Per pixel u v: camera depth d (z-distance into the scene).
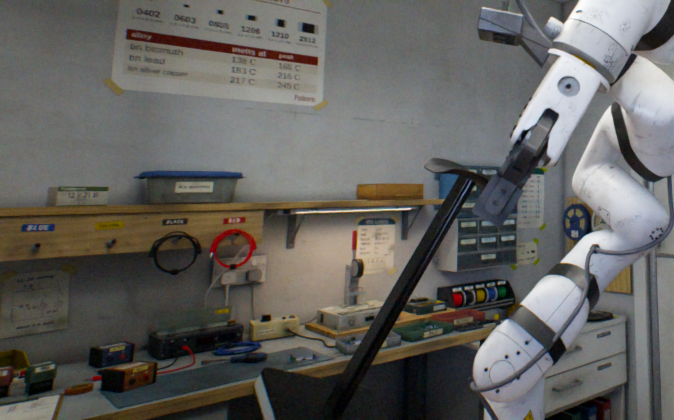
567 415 2.318
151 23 1.750
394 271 2.227
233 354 1.557
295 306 1.954
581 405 2.460
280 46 2.017
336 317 1.763
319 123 2.086
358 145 2.183
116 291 1.617
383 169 2.245
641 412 2.457
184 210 1.582
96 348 1.475
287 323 1.754
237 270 1.827
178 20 1.803
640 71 0.765
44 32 1.571
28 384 1.254
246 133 1.907
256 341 1.704
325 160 2.086
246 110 1.915
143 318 1.654
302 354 1.536
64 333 1.529
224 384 1.300
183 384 1.299
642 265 2.534
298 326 1.773
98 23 1.658
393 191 2.075
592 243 0.904
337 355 1.526
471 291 2.388
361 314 1.795
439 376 2.193
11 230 1.336
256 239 1.708
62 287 1.536
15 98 1.514
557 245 2.875
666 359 2.446
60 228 1.398
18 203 1.495
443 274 2.385
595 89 0.534
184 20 1.814
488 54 2.696
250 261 1.857
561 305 0.809
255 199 1.903
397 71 2.340
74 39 1.615
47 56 1.569
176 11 1.802
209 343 1.603
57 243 1.391
